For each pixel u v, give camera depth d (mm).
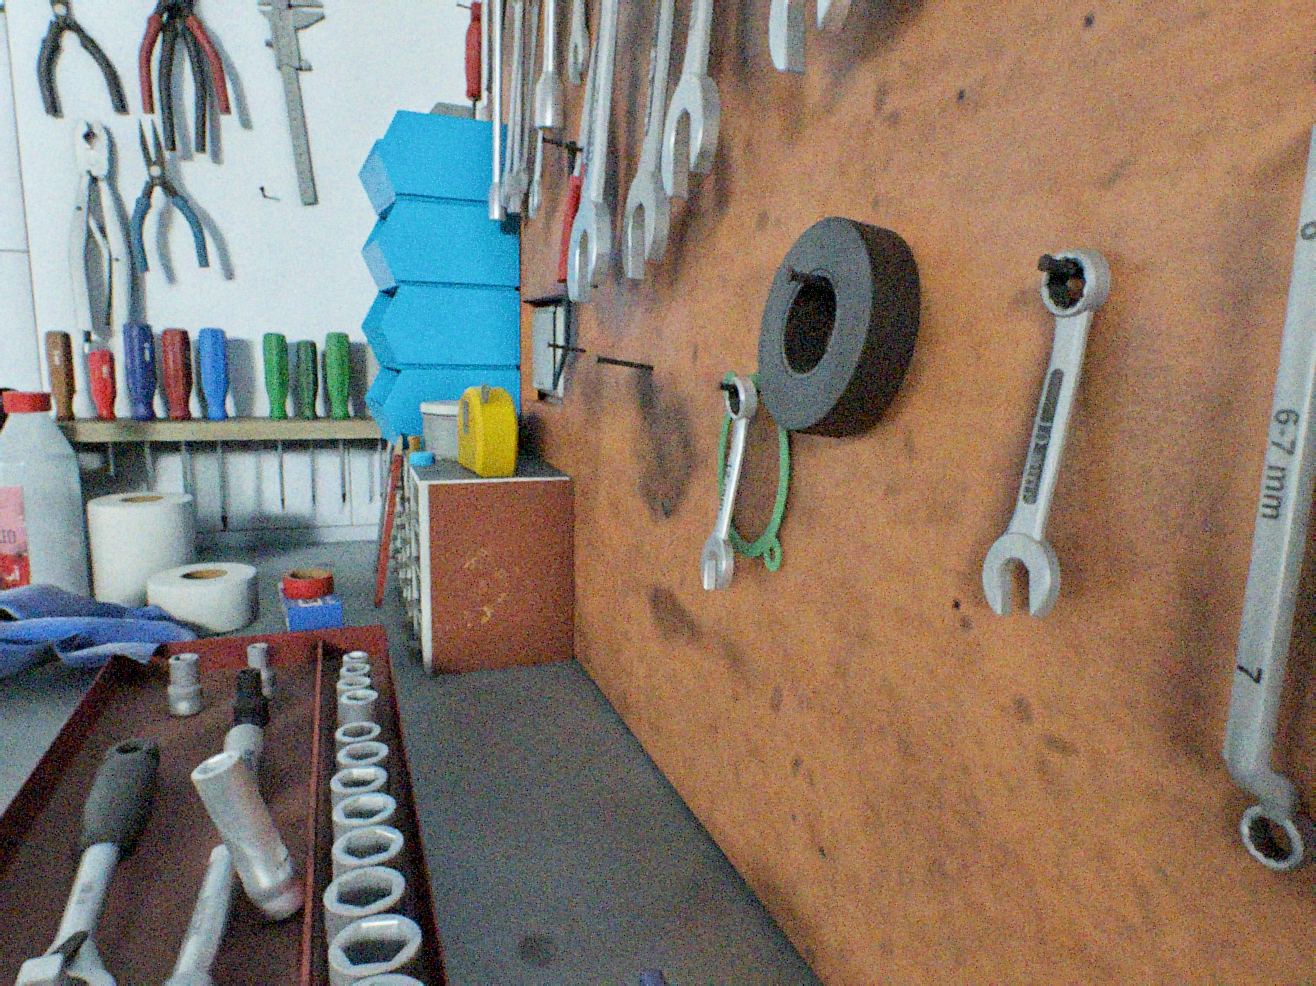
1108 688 217
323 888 417
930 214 274
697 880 433
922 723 288
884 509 304
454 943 383
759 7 376
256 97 1010
